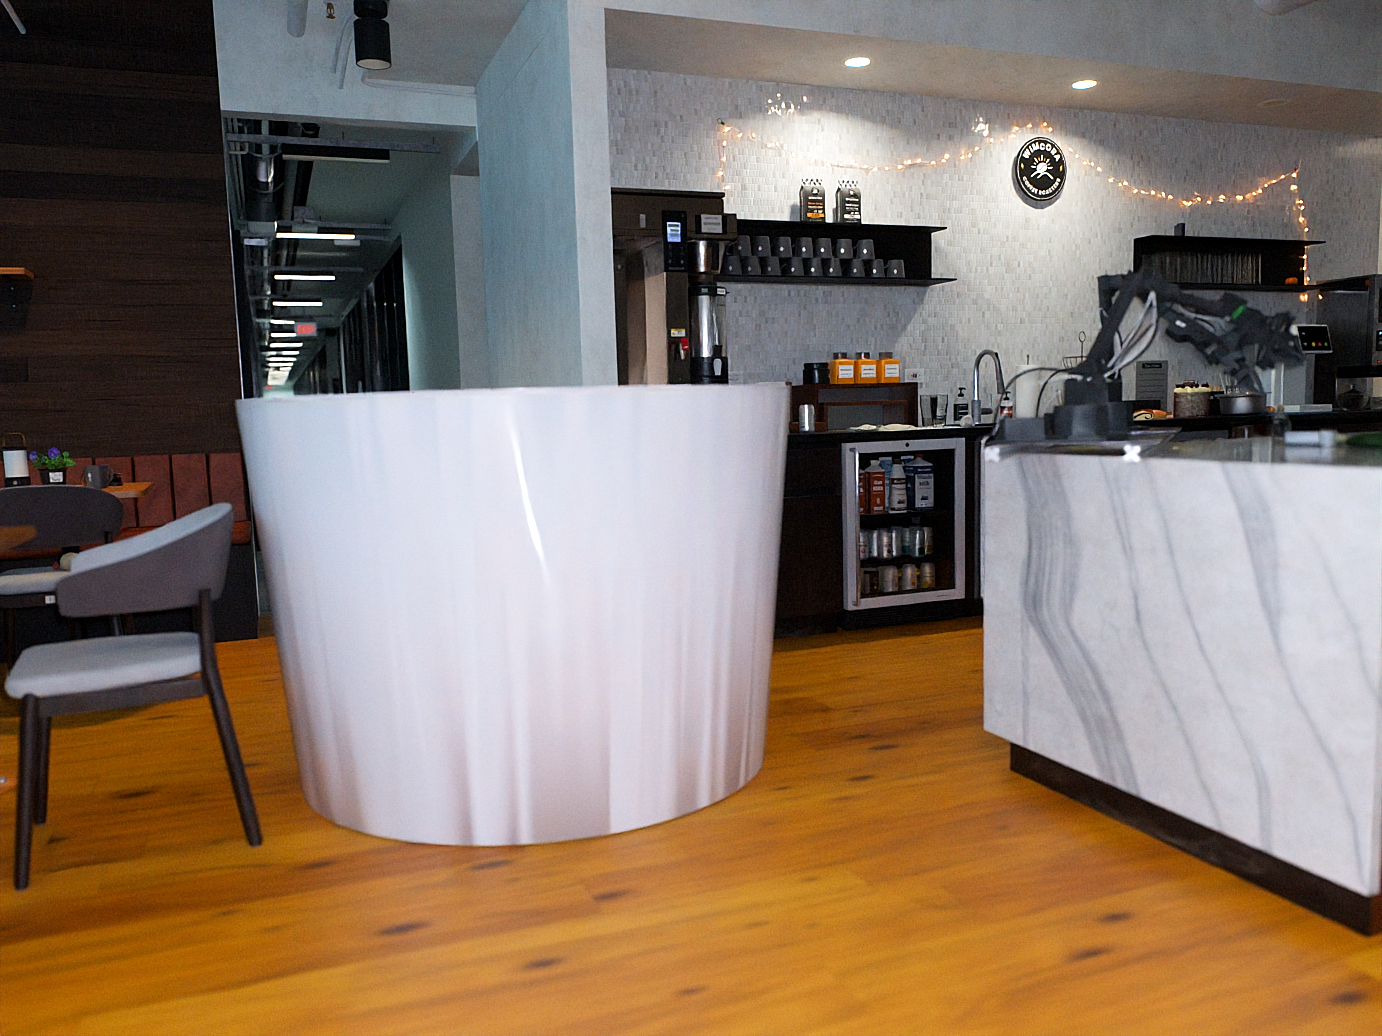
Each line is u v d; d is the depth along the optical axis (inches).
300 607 101.46
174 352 207.29
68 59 196.59
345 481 94.42
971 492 190.99
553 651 95.53
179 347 207.52
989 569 114.82
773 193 199.62
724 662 105.54
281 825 105.39
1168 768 93.27
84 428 203.02
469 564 93.35
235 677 166.50
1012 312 221.15
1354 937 77.93
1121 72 197.89
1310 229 248.62
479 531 92.73
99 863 97.56
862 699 143.96
